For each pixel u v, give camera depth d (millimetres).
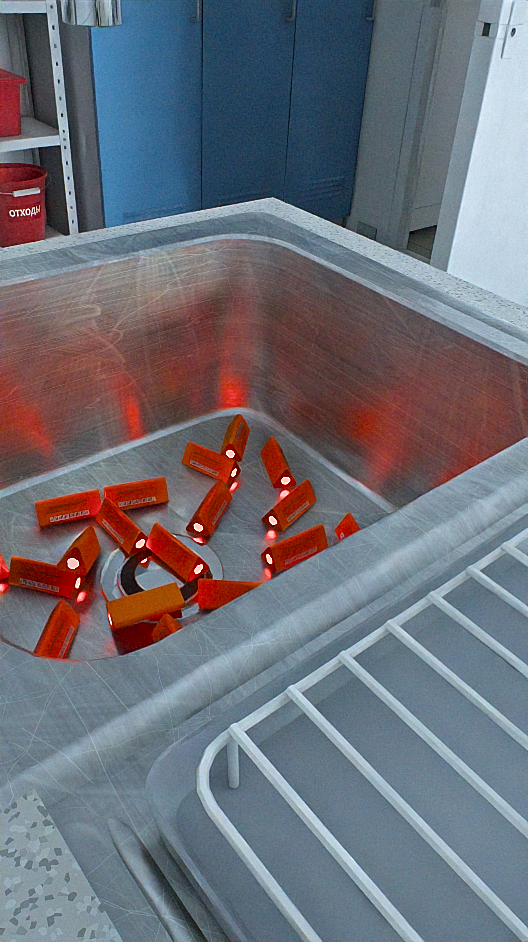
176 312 622
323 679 251
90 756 230
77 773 226
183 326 634
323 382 625
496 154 1666
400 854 209
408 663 265
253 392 697
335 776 227
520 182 1795
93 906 194
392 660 266
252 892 198
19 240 2488
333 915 194
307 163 2843
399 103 2769
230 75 2429
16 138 2259
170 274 600
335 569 301
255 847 208
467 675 262
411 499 583
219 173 2604
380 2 2672
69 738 232
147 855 208
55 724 235
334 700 250
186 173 2516
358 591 295
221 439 670
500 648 234
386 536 320
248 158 2651
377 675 260
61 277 539
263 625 275
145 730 240
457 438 528
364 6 2631
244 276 639
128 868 206
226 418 699
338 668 255
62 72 2226
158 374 640
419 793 224
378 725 243
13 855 203
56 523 560
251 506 596
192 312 633
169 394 659
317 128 2785
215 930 195
